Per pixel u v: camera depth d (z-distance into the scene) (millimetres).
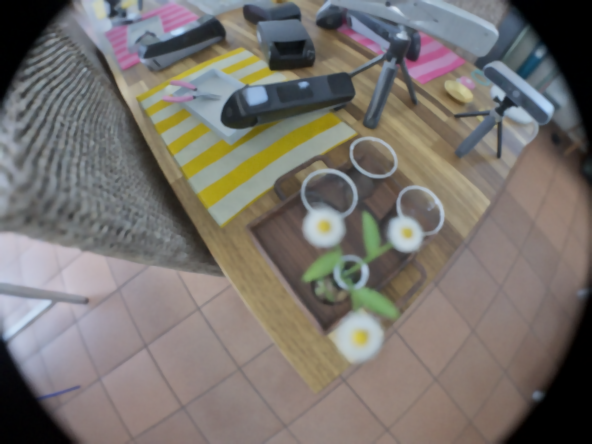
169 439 766
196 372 894
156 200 396
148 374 874
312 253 342
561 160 1460
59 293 810
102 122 355
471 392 846
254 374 903
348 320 314
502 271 1081
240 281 333
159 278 1049
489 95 538
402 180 405
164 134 436
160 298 1013
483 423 779
